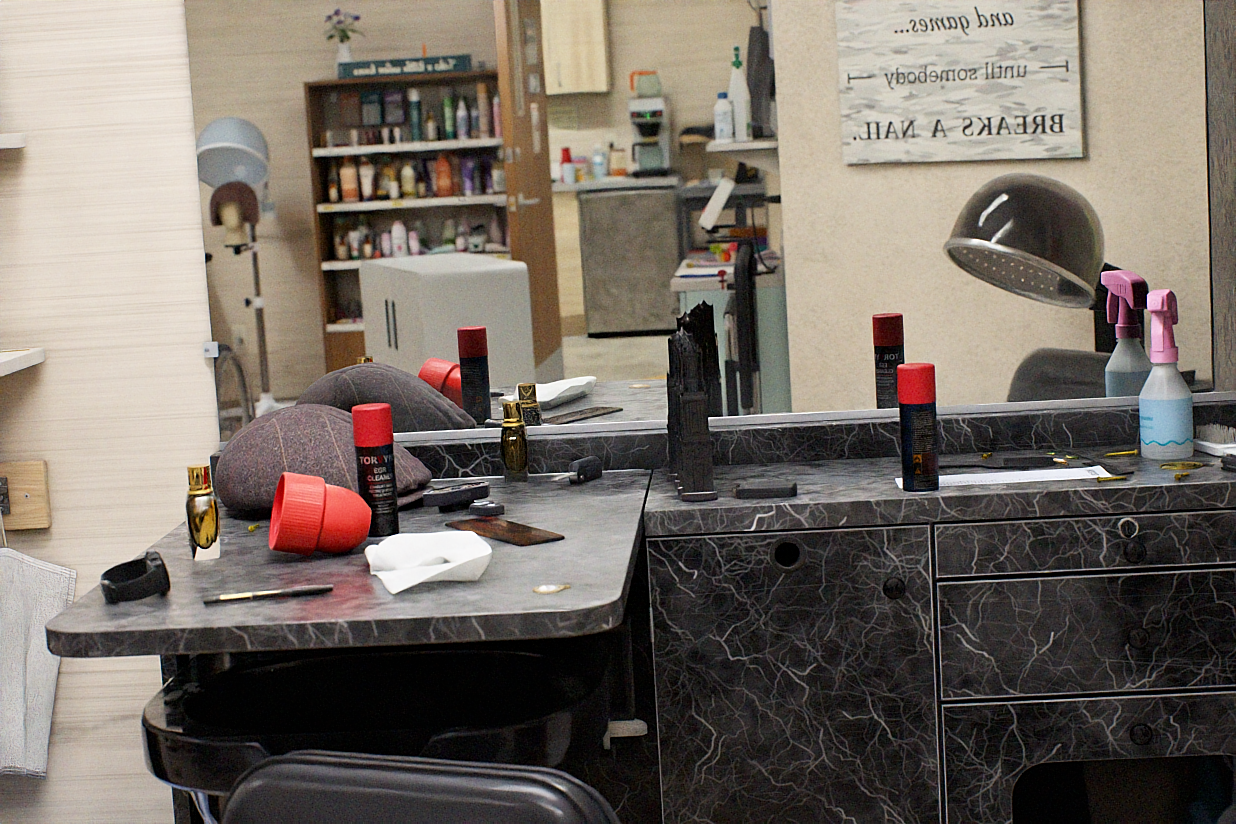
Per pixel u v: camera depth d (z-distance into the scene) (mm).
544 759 2212
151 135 2910
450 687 2541
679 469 2655
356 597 2182
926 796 2604
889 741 2598
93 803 3030
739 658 2594
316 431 2656
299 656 2534
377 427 2475
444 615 2079
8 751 2938
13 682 2937
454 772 1870
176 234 2925
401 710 2547
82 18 2895
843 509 2563
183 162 2912
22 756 2938
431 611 2098
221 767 2194
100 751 3020
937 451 2581
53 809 3034
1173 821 2900
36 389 2961
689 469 2610
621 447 2875
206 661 2523
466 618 2077
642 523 2576
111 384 2955
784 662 2592
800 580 2579
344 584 2249
